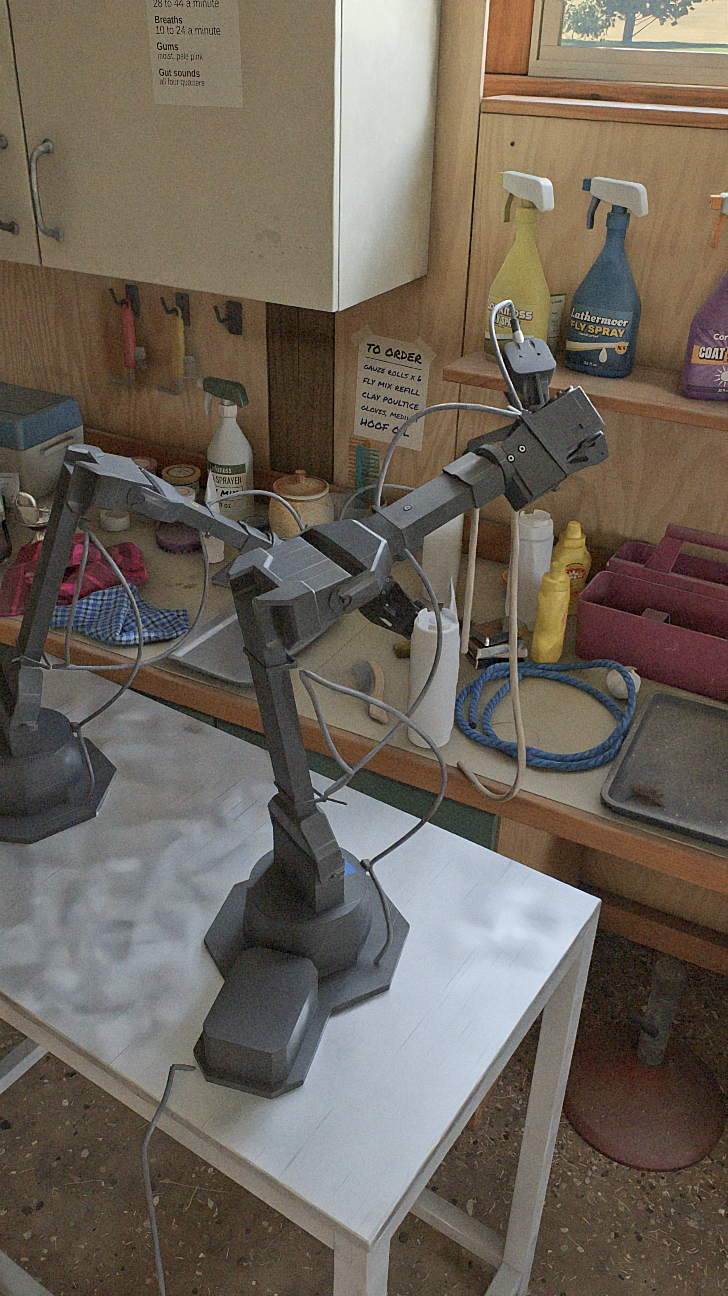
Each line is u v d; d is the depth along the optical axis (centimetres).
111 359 217.1
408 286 179.2
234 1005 99.5
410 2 148.5
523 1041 206.5
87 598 172.1
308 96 139.6
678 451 170.0
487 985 109.1
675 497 173.7
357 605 89.4
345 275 152.6
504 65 169.3
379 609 145.4
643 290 161.4
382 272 162.3
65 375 225.1
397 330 183.8
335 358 192.1
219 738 144.5
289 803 102.7
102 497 115.2
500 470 95.2
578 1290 166.7
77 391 225.5
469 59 158.3
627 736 143.7
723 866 125.9
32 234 171.7
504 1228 174.8
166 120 151.0
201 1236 172.4
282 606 87.3
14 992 106.9
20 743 125.9
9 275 219.9
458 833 147.9
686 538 158.7
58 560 119.5
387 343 185.8
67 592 174.3
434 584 177.0
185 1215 175.3
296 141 143.2
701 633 151.8
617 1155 184.3
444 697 139.6
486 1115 192.5
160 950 112.1
